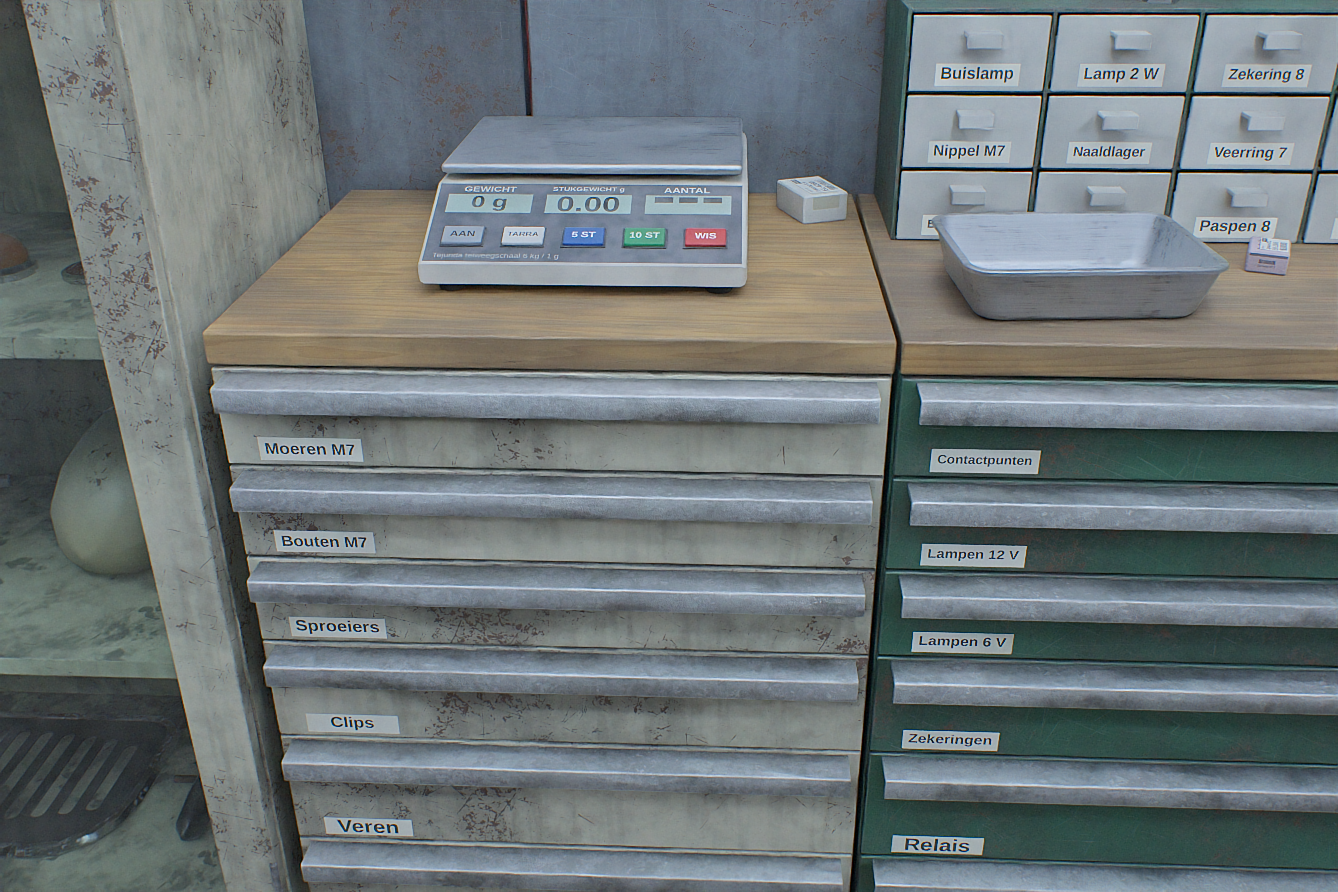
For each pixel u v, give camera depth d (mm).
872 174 1385
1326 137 1168
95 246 991
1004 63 1145
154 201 993
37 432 1572
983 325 1022
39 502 1535
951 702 1110
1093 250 1143
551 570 1102
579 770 1170
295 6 1301
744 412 990
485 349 1013
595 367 1016
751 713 1169
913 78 1156
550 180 1154
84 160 959
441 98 1371
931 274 1137
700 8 1314
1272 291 1091
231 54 1137
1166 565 1074
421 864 1242
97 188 969
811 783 1160
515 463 1060
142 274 1000
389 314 1053
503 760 1183
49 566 1402
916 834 1227
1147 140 1171
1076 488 1039
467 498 1039
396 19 1335
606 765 1176
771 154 1381
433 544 1101
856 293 1093
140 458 1078
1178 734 1155
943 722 1163
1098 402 972
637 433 1041
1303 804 1142
